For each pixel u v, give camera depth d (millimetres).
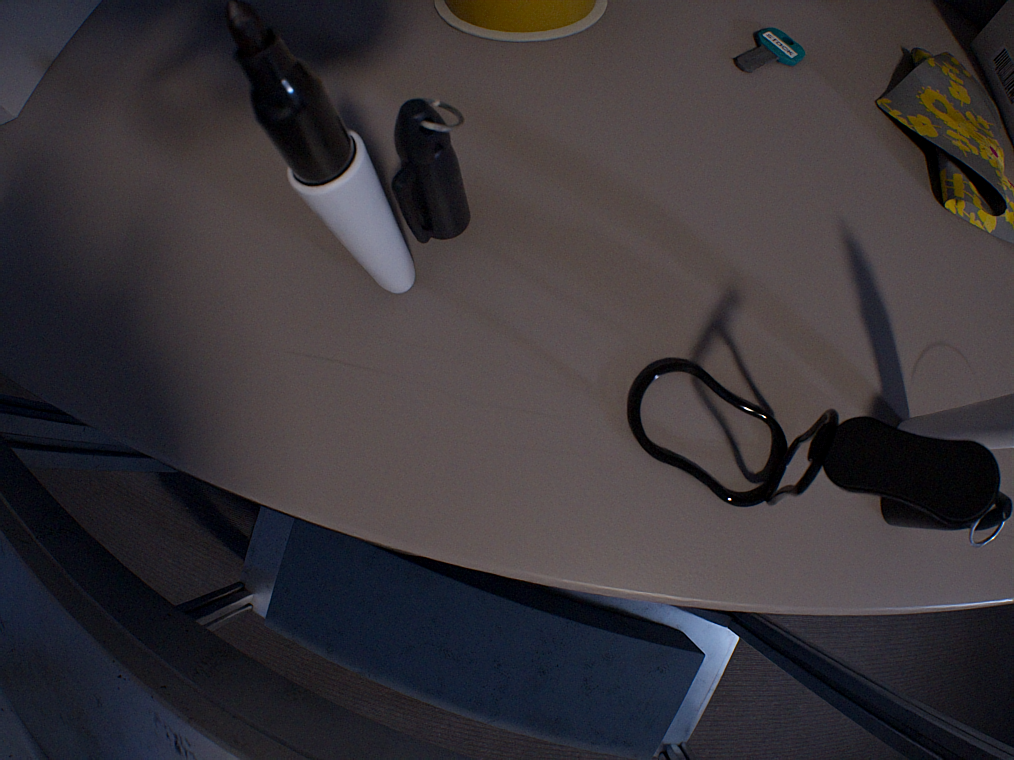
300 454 130
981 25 183
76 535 134
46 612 88
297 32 164
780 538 123
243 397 134
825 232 141
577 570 123
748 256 139
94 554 132
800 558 122
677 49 157
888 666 689
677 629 602
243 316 138
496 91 152
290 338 137
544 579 124
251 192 147
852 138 150
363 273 140
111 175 154
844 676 322
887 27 170
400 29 161
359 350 136
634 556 124
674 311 136
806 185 144
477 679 504
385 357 135
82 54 182
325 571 530
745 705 699
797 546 122
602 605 612
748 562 122
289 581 527
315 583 527
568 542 125
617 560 124
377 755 112
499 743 702
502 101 151
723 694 707
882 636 706
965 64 170
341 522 127
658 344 134
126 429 132
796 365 132
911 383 130
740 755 675
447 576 531
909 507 109
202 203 147
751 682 709
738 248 140
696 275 138
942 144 132
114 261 145
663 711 488
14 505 115
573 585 123
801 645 417
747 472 127
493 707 496
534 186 144
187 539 776
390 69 156
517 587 592
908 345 133
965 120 135
